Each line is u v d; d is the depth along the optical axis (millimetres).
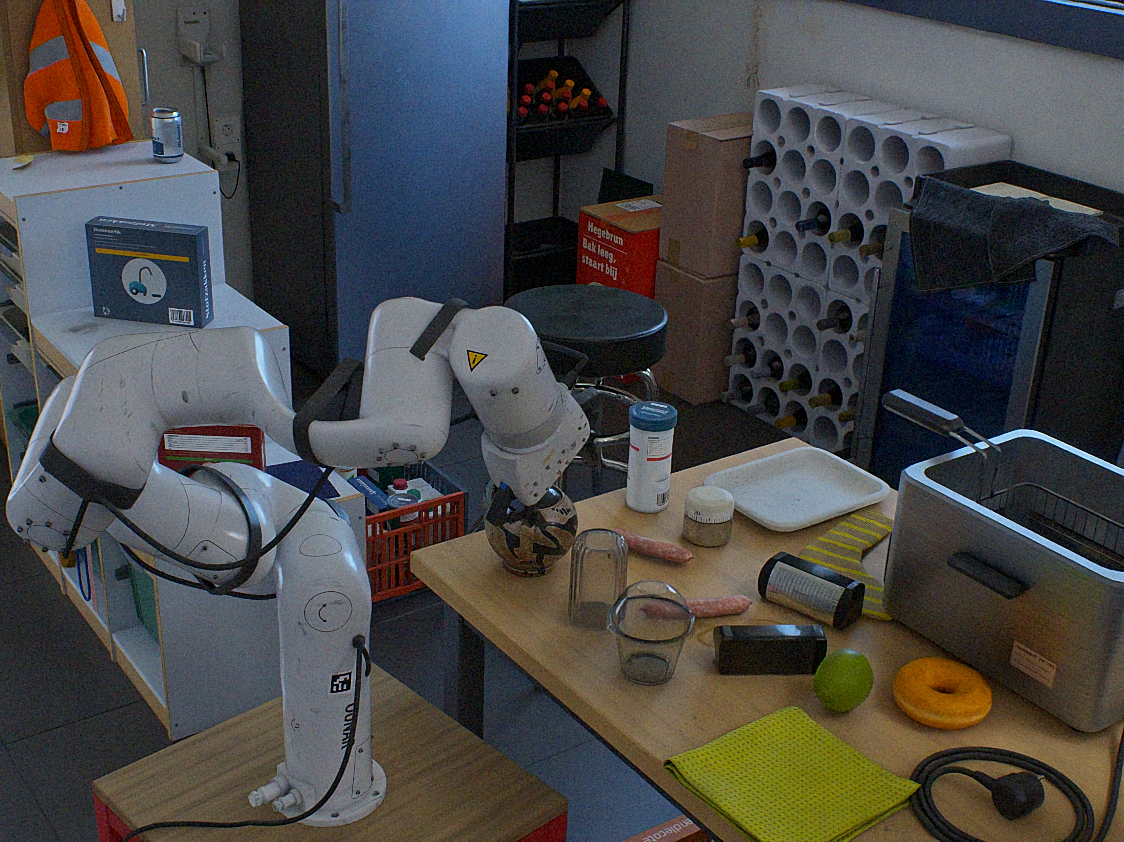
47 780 2769
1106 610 1431
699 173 4226
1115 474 1641
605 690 1554
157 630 2949
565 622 1672
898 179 3747
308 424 1182
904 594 1653
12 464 3522
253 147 4539
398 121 4199
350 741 1473
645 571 1783
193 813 1593
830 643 1652
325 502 1594
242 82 4533
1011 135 3723
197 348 1234
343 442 1183
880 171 3792
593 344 2863
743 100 4507
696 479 2014
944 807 1398
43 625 3249
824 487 1999
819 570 1703
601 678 1574
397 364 1190
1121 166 3483
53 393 1357
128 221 3026
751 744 1464
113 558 3035
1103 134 3504
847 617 1668
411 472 3607
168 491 1409
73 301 3123
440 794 1638
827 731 1490
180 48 4369
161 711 2928
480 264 4552
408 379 1184
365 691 1562
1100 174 3535
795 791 1404
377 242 4306
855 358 4019
